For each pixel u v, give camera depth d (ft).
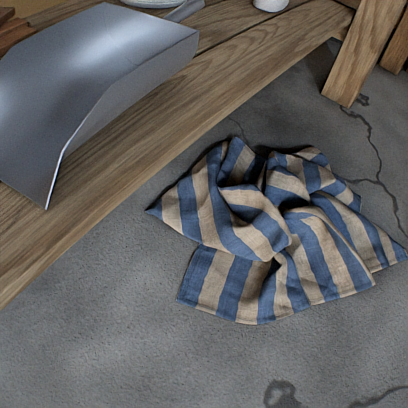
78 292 1.408
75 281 1.433
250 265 1.577
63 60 1.073
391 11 1.715
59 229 0.836
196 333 1.376
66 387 1.180
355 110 2.380
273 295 1.452
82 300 1.391
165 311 1.414
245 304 1.452
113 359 1.272
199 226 1.625
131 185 0.956
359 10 1.830
